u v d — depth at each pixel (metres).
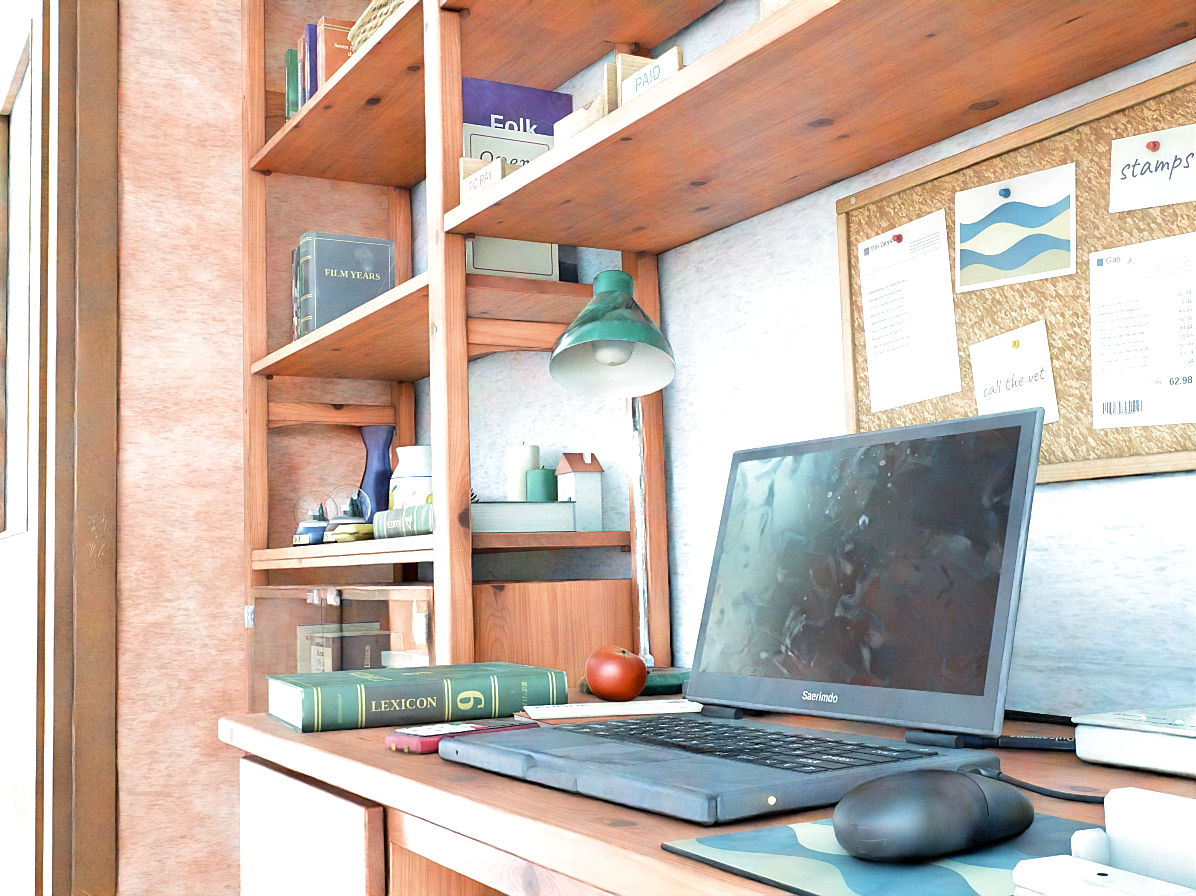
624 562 1.787
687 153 1.277
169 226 2.307
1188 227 1.040
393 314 1.767
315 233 2.182
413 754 1.039
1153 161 1.068
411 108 2.009
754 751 0.862
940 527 0.924
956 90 1.126
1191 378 1.035
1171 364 1.050
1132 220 1.085
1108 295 1.104
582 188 1.385
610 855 0.679
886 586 0.951
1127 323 1.087
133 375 2.254
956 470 0.928
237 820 2.270
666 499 1.700
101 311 2.224
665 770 0.801
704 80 1.088
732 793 0.723
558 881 0.810
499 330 1.590
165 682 2.233
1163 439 1.056
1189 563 1.043
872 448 1.009
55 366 2.194
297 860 1.199
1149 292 1.069
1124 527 1.096
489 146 1.671
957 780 0.613
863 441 1.020
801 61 1.050
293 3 2.459
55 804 2.131
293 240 2.416
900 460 0.979
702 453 1.632
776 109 1.160
